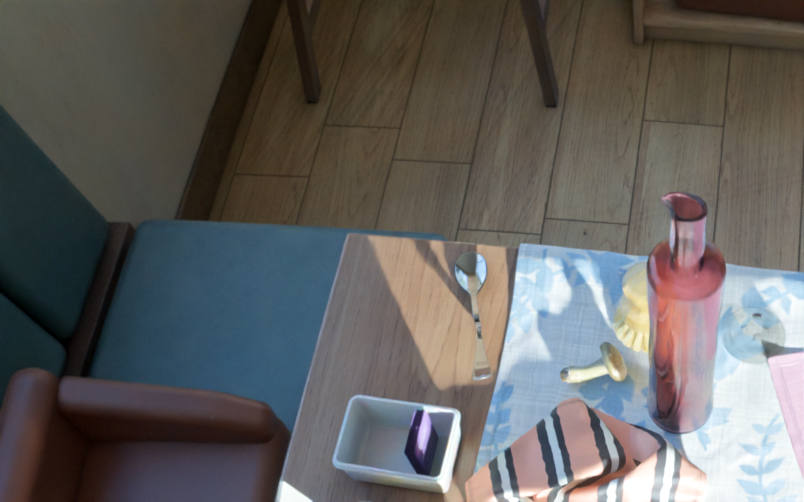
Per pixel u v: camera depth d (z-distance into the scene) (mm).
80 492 1171
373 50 2096
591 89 2048
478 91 2051
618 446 951
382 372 998
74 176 1514
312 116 2039
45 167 1267
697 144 1997
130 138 1658
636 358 997
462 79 2063
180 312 1359
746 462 960
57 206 1298
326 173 1989
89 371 1340
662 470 929
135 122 1666
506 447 968
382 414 960
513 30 2106
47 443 1099
